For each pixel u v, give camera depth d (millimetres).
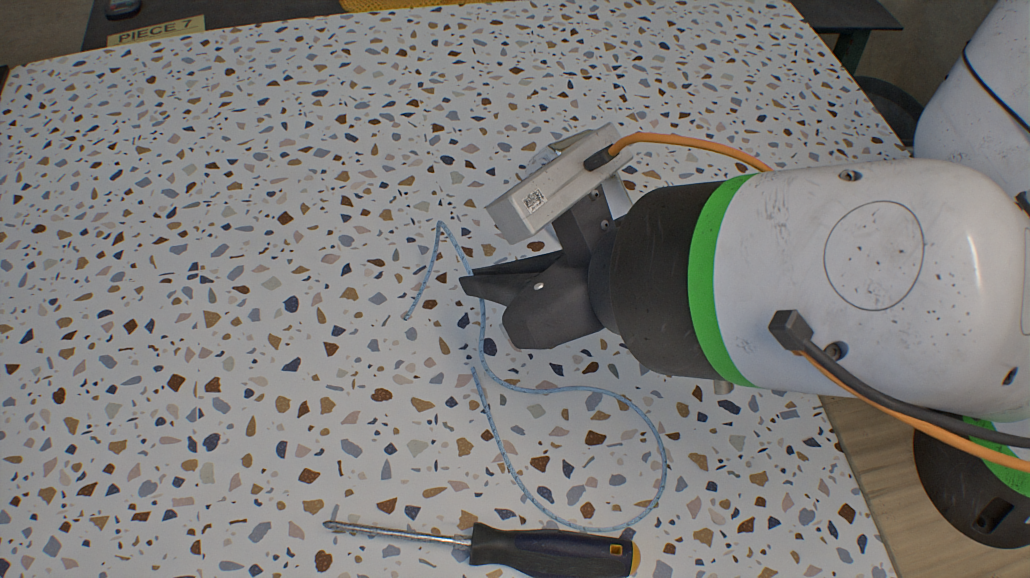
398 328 662
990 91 494
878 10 1270
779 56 955
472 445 601
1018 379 306
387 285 689
